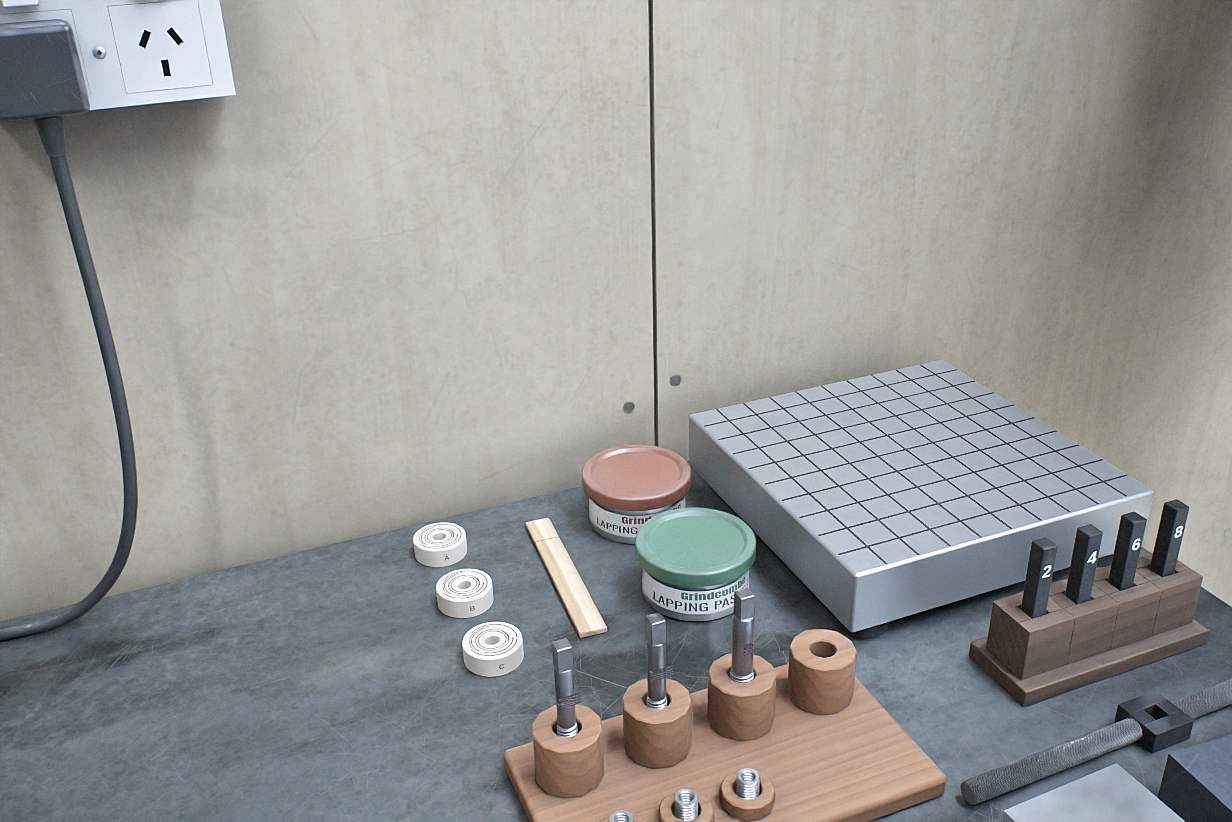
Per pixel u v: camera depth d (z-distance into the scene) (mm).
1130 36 825
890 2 740
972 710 580
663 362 788
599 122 699
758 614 654
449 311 713
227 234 643
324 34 618
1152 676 599
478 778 549
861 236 808
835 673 552
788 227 782
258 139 628
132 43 554
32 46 514
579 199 715
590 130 699
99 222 615
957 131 802
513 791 541
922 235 828
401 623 656
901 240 823
